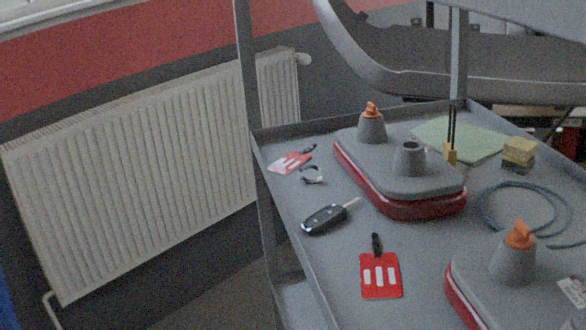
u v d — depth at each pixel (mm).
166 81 1620
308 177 834
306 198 770
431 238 641
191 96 1563
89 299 1592
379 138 823
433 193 669
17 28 1158
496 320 422
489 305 443
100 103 1448
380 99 2676
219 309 1941
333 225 687
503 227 644
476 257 517
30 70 1230
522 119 1868
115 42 1426
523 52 1674
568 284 448
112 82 1461
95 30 1358
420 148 698
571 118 1834
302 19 2037
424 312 512
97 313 1632
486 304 445
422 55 1723
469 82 1368
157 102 1476
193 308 1952
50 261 1304
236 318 1886
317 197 770
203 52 1703
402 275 577
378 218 700
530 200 700
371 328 499
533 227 634
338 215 690
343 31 1458
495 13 137
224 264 2091
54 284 1337
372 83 1478
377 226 681
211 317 1897
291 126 996
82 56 1352
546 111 1890
